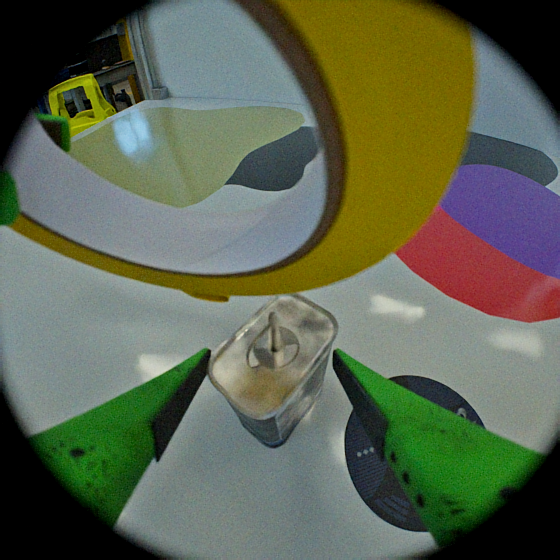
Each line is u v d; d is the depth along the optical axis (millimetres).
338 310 292
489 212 413
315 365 144
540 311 287
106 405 81
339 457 201
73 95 1411
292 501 181
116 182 481
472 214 408
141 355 257
